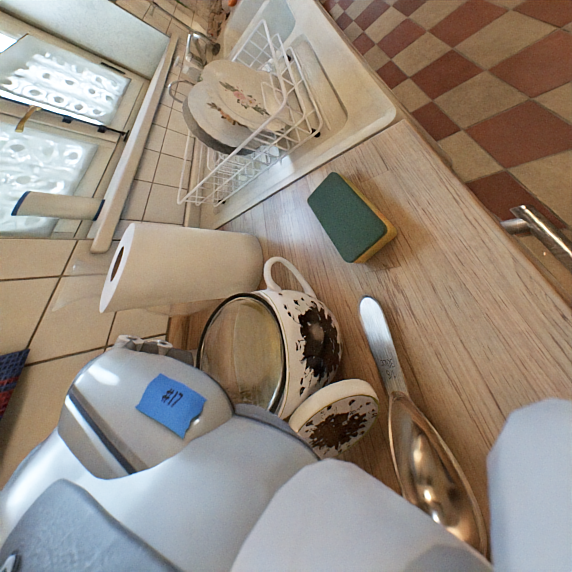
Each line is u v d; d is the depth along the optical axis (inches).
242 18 48.14
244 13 47.42
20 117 31.12
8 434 12.81
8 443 12.70
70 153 31.58
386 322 8.51
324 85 17.09
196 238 13.03
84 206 24.84
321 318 9.14
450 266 7.93
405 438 7.38
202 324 18.13
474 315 7.23
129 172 22.83
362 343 9.20
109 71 43.87
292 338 7.71
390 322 8.71
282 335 8.07
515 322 6.67
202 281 12.19
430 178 9.17
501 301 6.94
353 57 14.83
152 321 18.46
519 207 12.01
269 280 9.52
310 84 18.41
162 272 11.00
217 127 16.26
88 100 38.10
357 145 12.51
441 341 7.59
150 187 24.23
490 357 6.81
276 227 15.09
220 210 23.51
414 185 9.51
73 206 24.30
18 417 13.18
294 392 7.19
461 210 8.17
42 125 32.38
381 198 10.34
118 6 39.39
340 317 10.11
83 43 43.52
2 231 24.41
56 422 13.76
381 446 8.00
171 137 29.90
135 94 45.95
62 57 39.10
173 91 35.47
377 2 61.85
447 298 7.76
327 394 7.13
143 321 18.12
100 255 18.59
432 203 8.85
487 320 7.03
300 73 18.58
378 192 10.54
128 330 17.35
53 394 14.13
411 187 9.57
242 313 9.78
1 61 33.33
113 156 36.02
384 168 10.70
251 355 9.43
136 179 23.83
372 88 12.77
